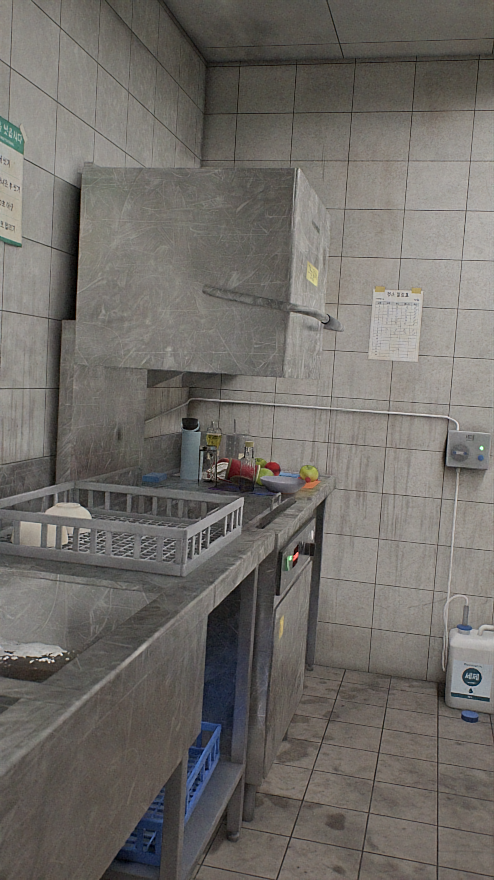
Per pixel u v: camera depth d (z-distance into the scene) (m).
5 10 1.936
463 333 3.308
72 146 2.329
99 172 2.215
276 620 2.199
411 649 3.454
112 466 2.623
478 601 3.373
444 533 3.386
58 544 1.713
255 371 2.153
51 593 1.622
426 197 3.303
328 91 3.364
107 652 1.193
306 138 3.399
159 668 1.317
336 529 3.492
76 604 1.610
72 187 2.350
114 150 2.616
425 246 3.318
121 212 2.208
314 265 2.432
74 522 1.699
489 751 2.817
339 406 3.450
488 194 3.246
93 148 2.464
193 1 2.909
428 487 3.387
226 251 2.148
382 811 2.380
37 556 1.725
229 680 2.228
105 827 1.136
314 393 3.471
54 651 1.608
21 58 2.023
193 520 2.153
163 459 3.275
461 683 3.154
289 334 2.129
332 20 2.992
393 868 2.104
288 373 2.160
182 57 3.171
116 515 2.204
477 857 2.177
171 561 1.724
